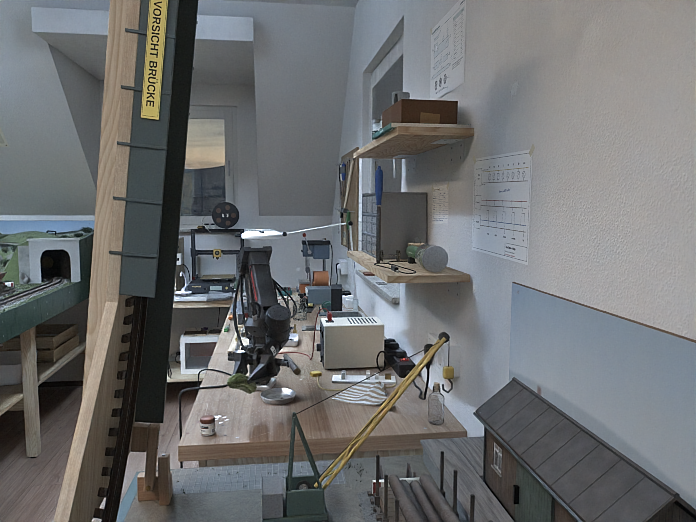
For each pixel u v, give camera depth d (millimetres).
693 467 636
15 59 3138
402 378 1786
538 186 1007
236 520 893
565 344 910
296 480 870
